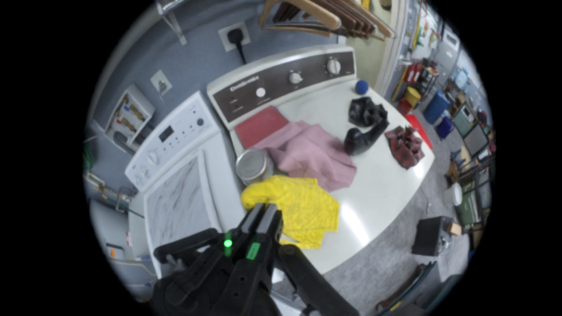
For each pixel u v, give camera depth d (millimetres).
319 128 392
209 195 334
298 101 483
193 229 282
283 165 274
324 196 261
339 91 491
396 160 323
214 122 437
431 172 1028
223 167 391
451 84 801
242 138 399
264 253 57
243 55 411
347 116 421
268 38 404
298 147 286
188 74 353
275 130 396
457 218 544
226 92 366
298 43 479
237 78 354
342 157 345
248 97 413
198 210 309
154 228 281
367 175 320
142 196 482
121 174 331
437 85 1252
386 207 271
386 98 1431
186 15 130
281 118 416
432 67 874
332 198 284
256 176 225
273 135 385
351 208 290
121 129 224
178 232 277
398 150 315
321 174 320
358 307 543
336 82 515
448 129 931
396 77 1084
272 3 167
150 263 515
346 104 450
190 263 50
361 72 1585
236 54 408
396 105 1614
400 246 782
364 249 881
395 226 903
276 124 407
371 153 347
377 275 703
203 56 333
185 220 296
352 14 126
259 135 396
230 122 441
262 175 235
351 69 488
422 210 873
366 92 443
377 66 1235
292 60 383
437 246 381
